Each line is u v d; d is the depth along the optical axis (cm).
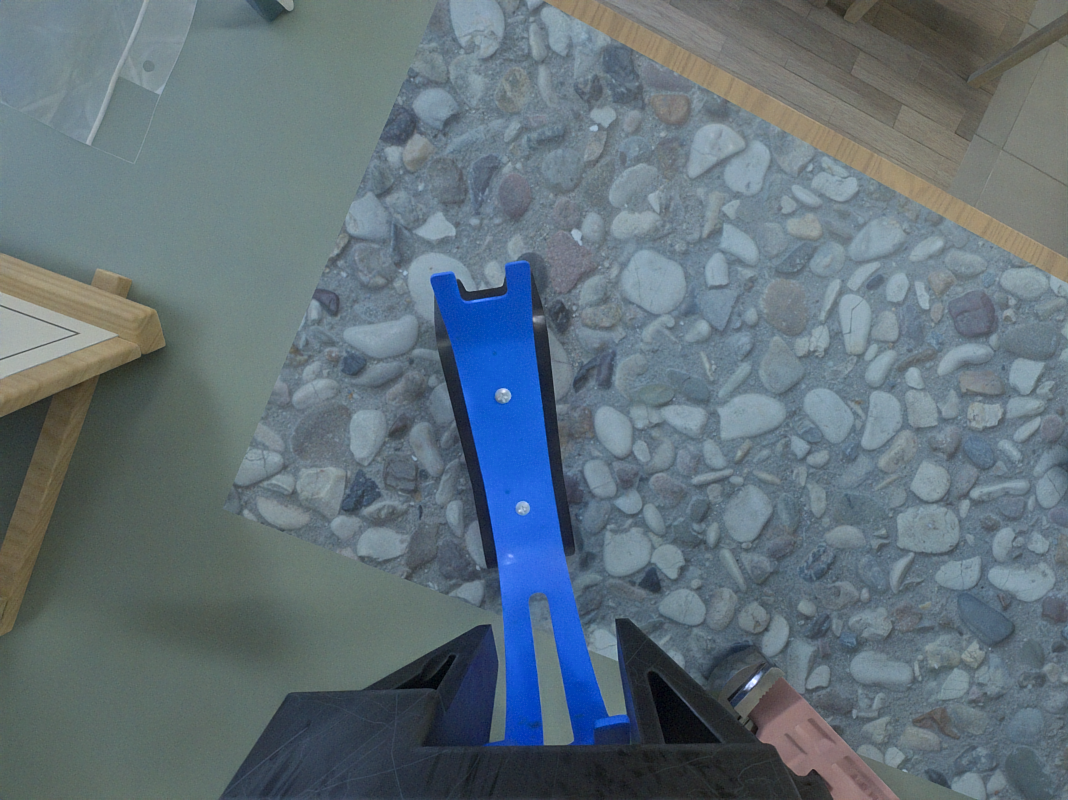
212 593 19.8
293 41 18.5
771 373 20.9
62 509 19.1
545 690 21.3
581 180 19.6
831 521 21.6
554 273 19.8
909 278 21.1
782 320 20.7
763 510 21.3
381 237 19.1
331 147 18.9
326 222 19.1
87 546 19.2
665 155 19.8
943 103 97.2
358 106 18.9
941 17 95.8
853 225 20.7
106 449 19.0
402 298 19.3
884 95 96.0
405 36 18.8
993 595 22.6
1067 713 23.4
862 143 96.4
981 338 21.6
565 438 20.3
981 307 21.5
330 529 19.8
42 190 18.2
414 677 8.3
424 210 19.2
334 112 18.8
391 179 19.0
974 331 21.5
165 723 20.0
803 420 21.2
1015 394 21.9
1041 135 99.5
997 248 21.3
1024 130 99.1
